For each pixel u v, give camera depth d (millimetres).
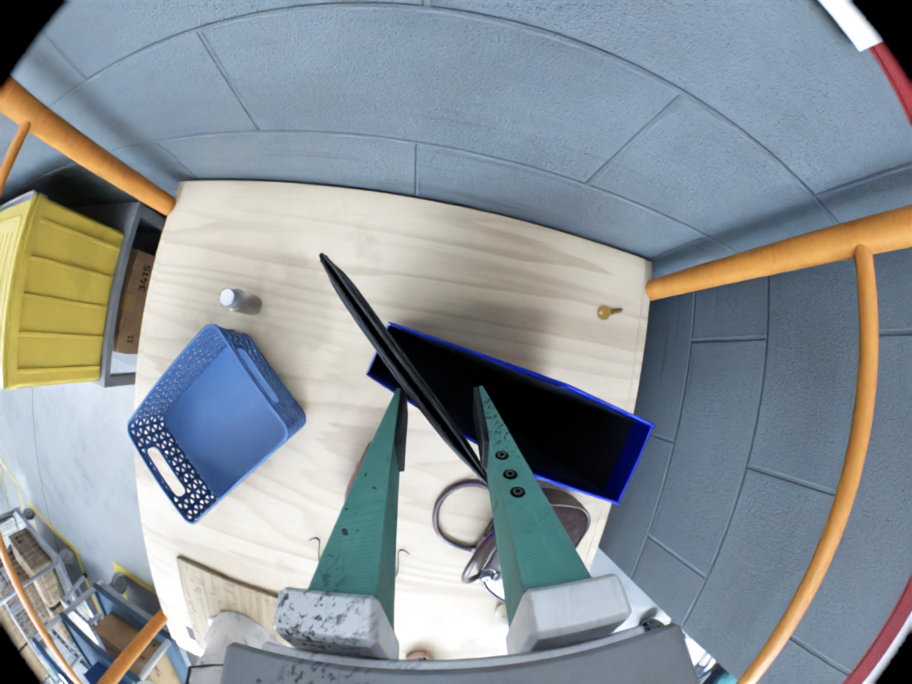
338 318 559
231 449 531
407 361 133
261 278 543
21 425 805
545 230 597
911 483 109
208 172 504
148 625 427
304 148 436
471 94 297
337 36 216
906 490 115
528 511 86
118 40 107
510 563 79
